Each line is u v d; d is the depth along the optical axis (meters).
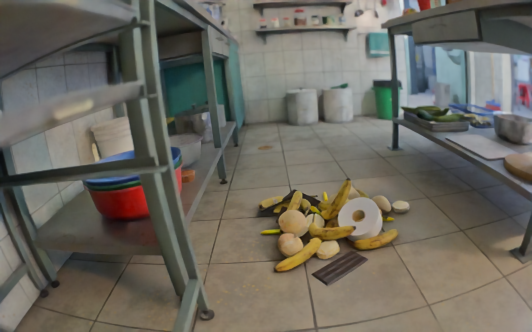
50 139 0.892
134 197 0.736
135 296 0.749
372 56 2.841
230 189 1.479
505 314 0.468
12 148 0.671
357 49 2.820
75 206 0.918
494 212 0.931
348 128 2.538
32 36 0.272
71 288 0.755
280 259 0.901
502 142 1.111
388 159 1.680
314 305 0.690
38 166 0.813
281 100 3.016
